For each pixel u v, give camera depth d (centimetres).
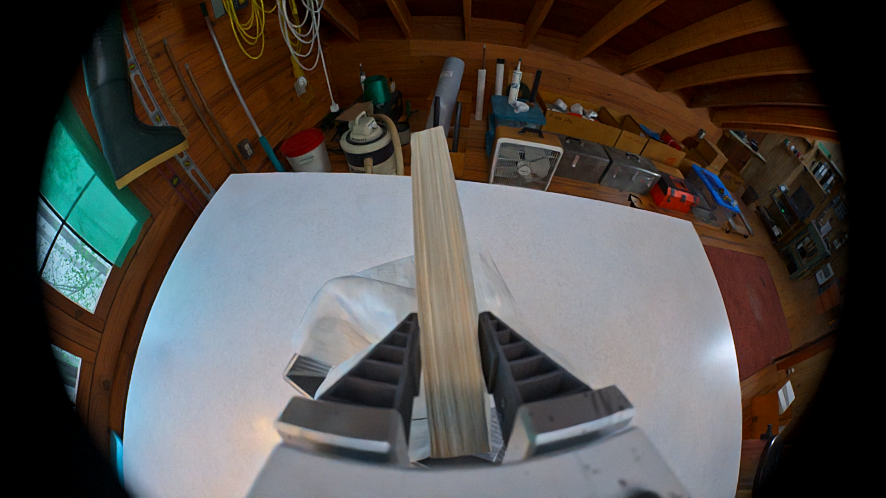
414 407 17.7
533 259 36.4
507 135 114.3
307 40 128.6
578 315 31.0
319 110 175.7
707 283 32.9
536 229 39.9
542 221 40.9
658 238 39.7
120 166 21.3
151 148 30.1
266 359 25.5
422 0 113.5
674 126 161.0
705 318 28.5
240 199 43.3
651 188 145.0
